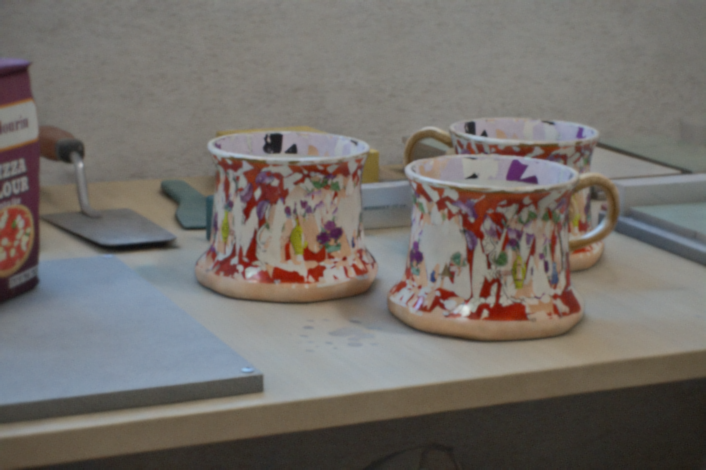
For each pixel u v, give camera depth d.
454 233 1.140
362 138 1.802
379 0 1.774
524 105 1.882
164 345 1.066
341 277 1.234
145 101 1.685
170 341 1.075
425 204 1.155
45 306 1.150
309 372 1.059
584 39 1.897
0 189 1.129
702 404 2.097
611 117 1.938
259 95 1.738
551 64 1.886
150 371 1.012
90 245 1.385
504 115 1.874
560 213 1.154
